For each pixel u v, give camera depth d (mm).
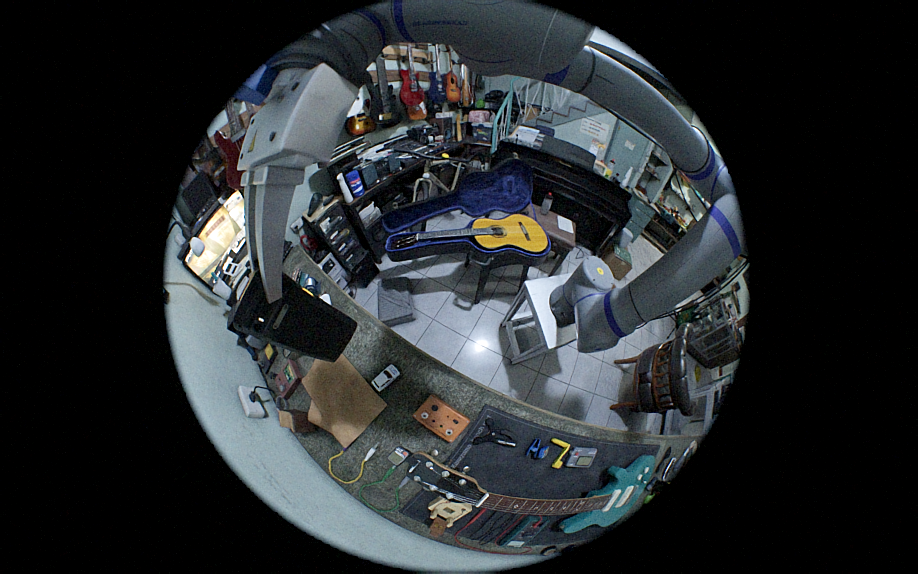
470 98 1706
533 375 1074
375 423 334
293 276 569
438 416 325
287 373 345
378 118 867
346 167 973
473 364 1150
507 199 1096
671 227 1440
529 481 219
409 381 409
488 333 1271
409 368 429
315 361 393
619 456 178
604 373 986
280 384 317
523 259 973
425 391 395
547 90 1416
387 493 197
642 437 183
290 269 641
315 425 288
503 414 351
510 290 1463
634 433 212
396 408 365
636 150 982
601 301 407
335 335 184
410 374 420
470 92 1605
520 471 245
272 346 396
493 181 969
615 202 1009
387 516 134
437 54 649
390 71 704
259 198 52
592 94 89
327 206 956
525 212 1275
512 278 1528
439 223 1952
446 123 1601
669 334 966
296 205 922
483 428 333
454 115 1887
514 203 1132
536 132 1381
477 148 1629
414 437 320
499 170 911
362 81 52
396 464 188
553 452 264
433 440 317
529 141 1346
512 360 1101
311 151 53
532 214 1263
